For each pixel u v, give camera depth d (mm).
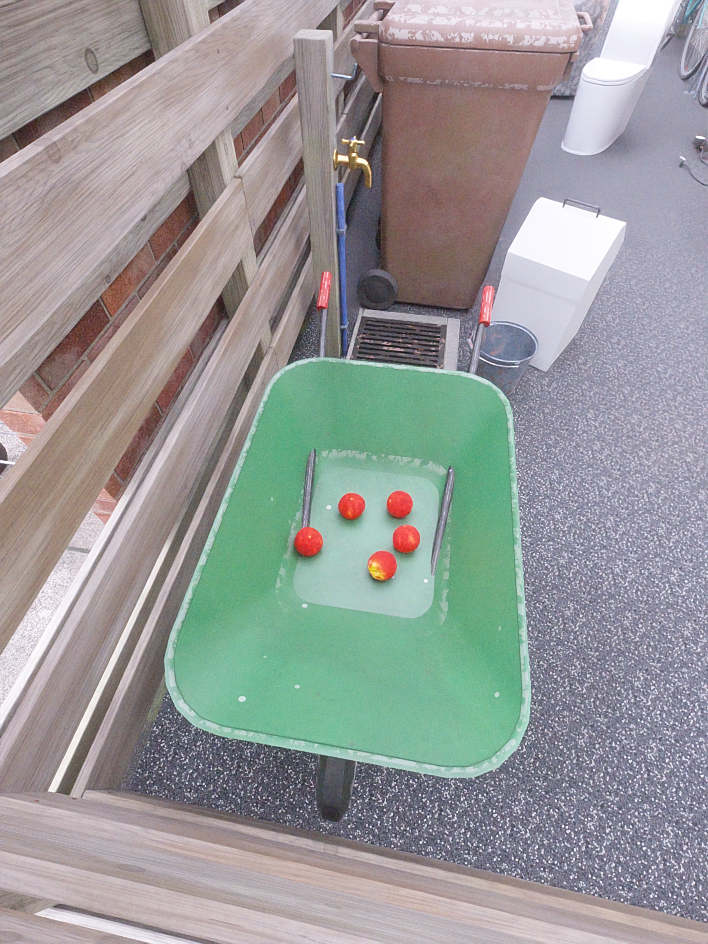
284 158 1380
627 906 812
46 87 679
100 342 917
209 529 1207
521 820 1060
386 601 1025
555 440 1733
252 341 1325
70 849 418
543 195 2935
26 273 554
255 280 1315
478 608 881
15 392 695
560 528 1510
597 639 1299
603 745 1148
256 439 1010
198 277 964
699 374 1949
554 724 1174
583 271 1603
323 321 1383
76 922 625
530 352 1770
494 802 1079
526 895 739
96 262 666
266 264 1366
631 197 2915
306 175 1404
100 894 357
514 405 1841
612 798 1085
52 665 699
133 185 723
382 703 752
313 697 749
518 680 716
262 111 1548
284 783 1100
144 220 942
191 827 657
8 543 583
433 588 1043
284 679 784
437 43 1383
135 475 1062
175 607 1075
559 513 1543
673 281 2360
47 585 1392
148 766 1120
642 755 1136
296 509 1133
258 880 443
